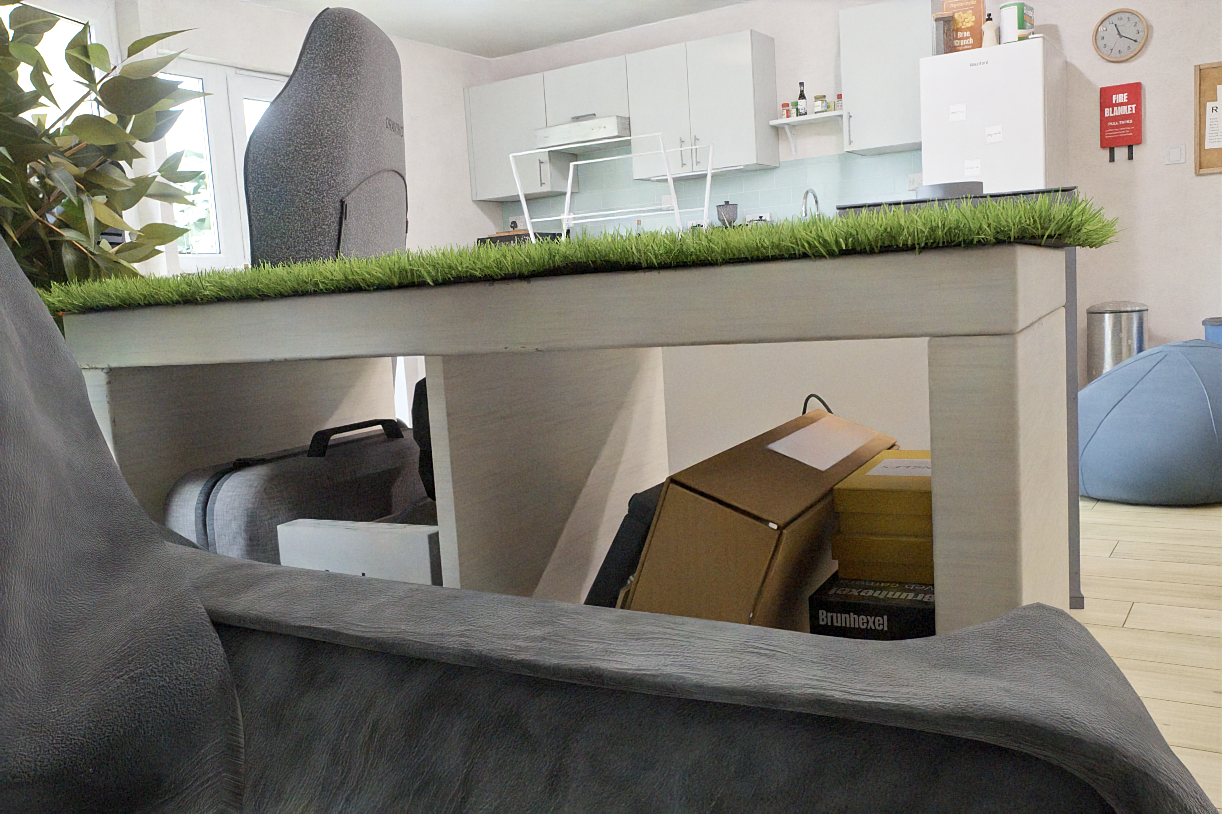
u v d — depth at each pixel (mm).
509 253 731
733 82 5826
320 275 834
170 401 968
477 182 6881
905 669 403
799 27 5913
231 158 5469
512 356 834
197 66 5295
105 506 652
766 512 667
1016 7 4922
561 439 904
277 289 783
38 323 706
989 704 345
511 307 716
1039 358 689
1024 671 389
